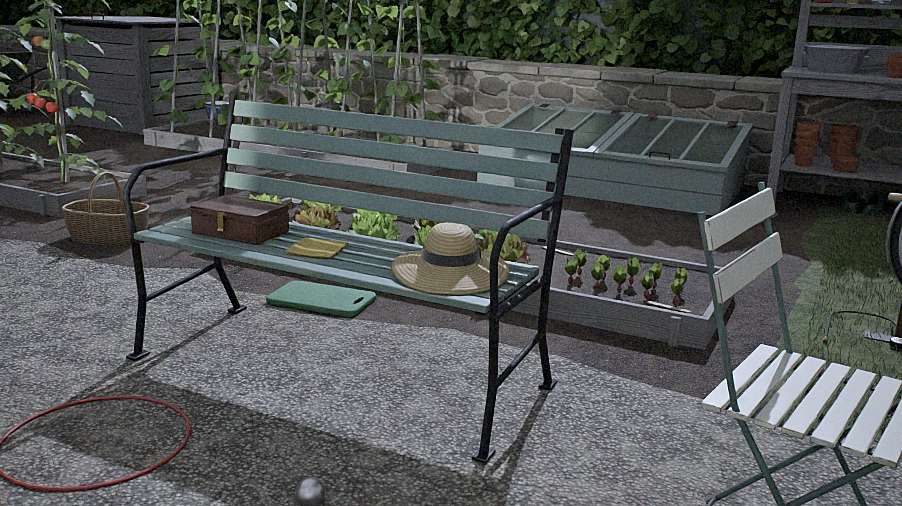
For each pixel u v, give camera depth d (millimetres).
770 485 1648
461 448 2369
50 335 3027
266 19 8169
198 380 2722
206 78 6774
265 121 7688
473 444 2392
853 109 5493
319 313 3314
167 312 3275
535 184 5508
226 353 2928
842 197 5620
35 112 8042
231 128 3093
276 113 3008
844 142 5285
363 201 2845
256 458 2284
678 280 3251
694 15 6376
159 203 4884
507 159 2627
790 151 5728
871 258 4262
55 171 5181
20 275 3627
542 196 2575
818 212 5197
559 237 4470
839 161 5102
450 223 2457
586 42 6717
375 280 2381
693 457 2363
